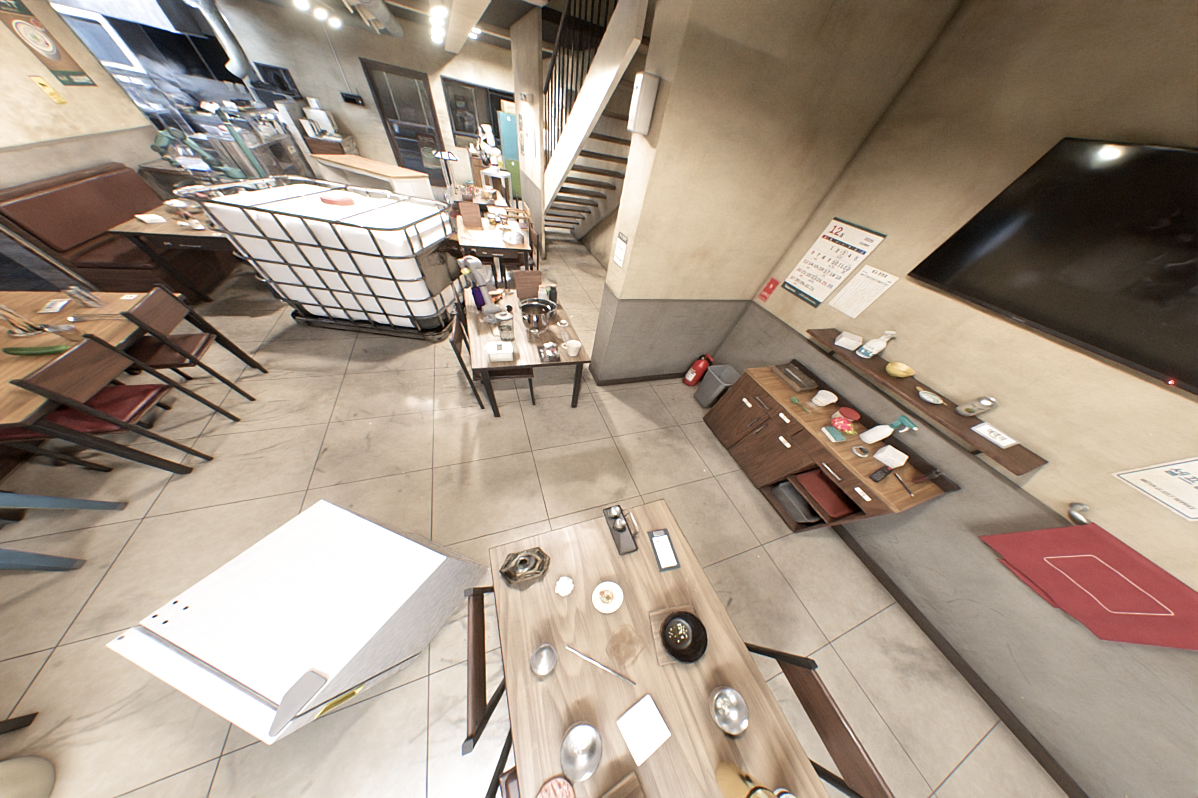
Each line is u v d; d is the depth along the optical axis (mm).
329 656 705
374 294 2350
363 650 743
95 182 2362
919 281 1407
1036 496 1212
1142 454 987
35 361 1260
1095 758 1206
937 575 1571
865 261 1587
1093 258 947
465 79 5639
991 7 1080
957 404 1372
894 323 1526
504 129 6102
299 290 2345
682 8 980
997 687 1439
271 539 852
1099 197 918
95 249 2292
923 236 1364
